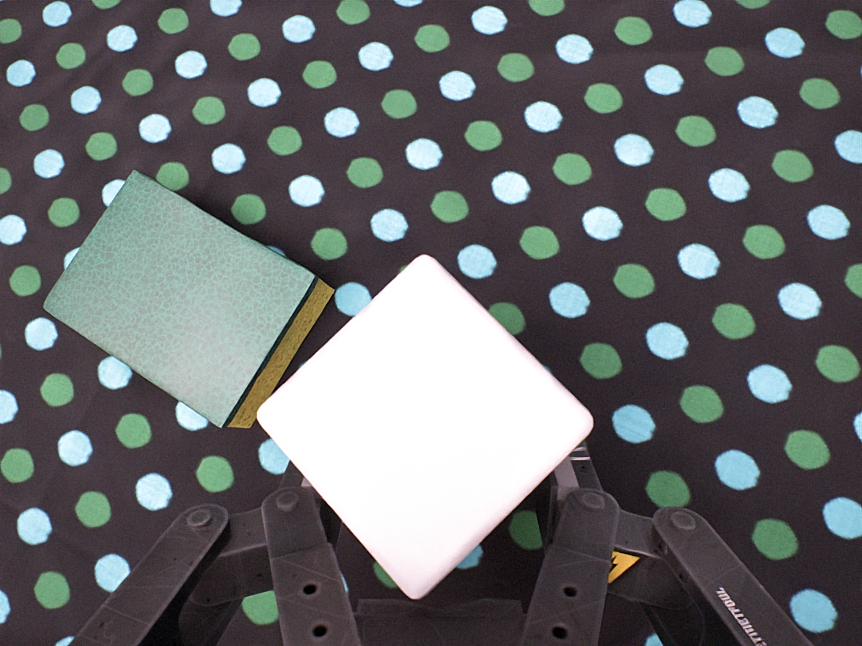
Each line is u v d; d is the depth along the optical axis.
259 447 0.199
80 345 0.213
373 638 0.099
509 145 0.211
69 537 0.200
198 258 0.189
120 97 0.231
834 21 0.208
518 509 0.187
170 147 0.225
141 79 0.232
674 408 0.188
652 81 0.210
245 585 0.127
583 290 0.198
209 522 0.123
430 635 0.100
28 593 0.198
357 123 0.219
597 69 0.213
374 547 0.098
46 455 0.206
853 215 0.194
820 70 0.205
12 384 0.213
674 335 0.193
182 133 0.225
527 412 0.099
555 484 0.137
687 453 0.185
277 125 0.222
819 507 0.179
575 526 0.123
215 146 0.223
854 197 0.195
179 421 0.204
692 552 0.116
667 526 0.122
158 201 0.194
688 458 0.185
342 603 0.099
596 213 0.203
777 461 0.182
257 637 0.188
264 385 0.194
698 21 0.213
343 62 0.224
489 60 0.218
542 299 0.199
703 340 0.191
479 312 0.103
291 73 0.226
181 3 0.237
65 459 0.205
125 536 0.198
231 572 0.125
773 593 0.175
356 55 0.224
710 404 0.187
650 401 0.190
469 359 0.102
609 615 0.179
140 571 0.112
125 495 0.201
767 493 0.181
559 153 0.209
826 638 0.172
